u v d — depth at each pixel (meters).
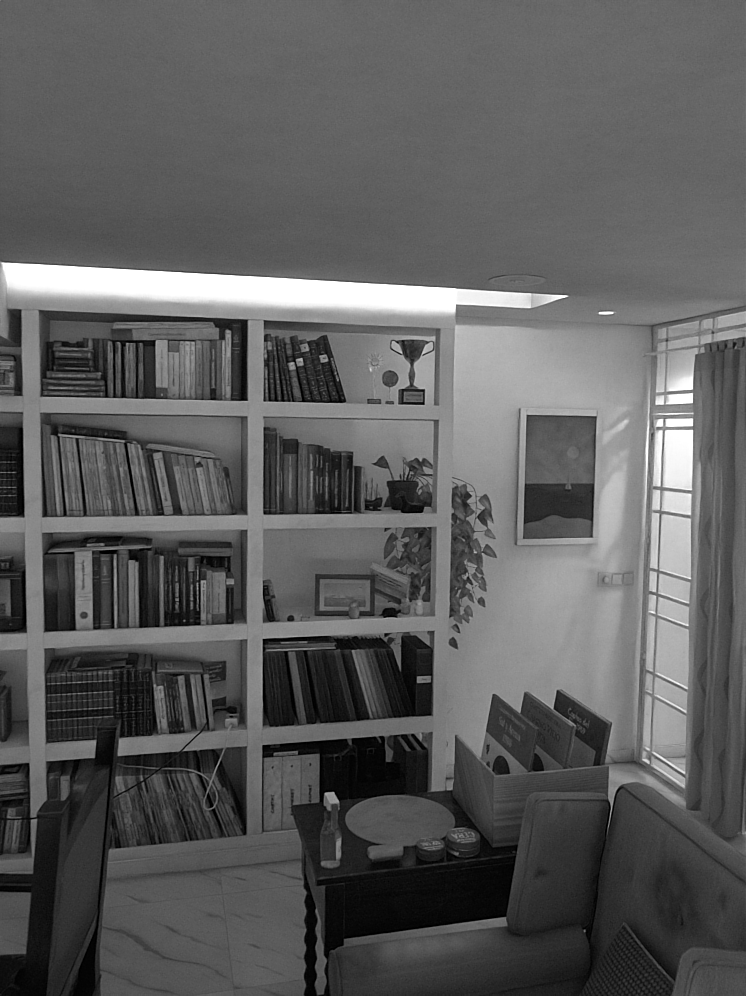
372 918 2.152
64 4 1.208
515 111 1.589
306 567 4.286
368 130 1.701
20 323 3.520
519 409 4.496
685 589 4.844
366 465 4.323
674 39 1.289
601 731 2.357
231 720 3.605
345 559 4.333
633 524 4.729
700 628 4.065
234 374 3.472
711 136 1.704
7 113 1.632
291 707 3.640
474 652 4.550
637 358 4.656
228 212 2.358
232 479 3.804
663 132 1.686
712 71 1.400
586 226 2.458
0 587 3.323
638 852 1.991
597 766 2.331
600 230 2.503
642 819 2.008
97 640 3.404
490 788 2.282
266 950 3.022
